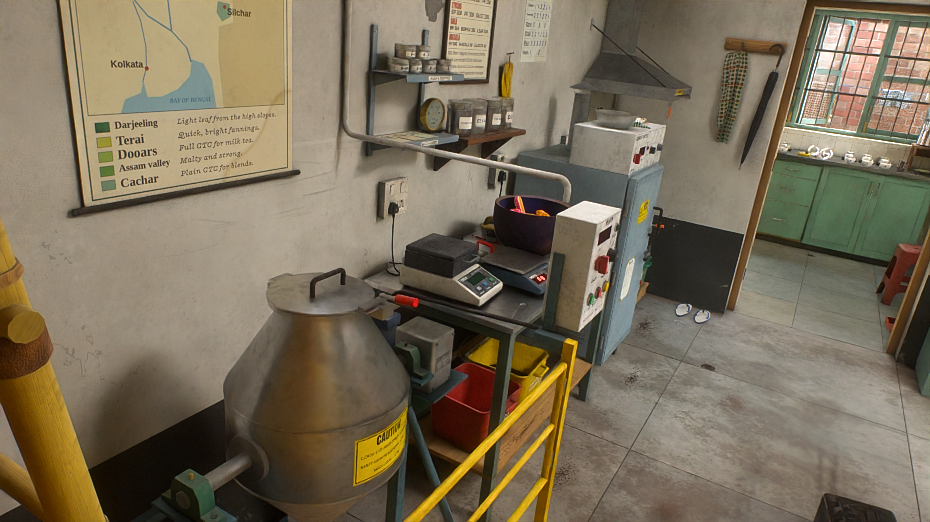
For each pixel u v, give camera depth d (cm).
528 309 220.6
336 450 134.4
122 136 141.4
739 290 457.1
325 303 135.8
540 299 230.1
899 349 402.6
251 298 189.7
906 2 354.9
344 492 139.3
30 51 122.2
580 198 305.5
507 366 211.2
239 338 189.6
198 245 168.0
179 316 168.5
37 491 65.0
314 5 181.7
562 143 374.8
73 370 146.5
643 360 371.0
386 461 145.4
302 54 182.5
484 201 308.1
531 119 331.2
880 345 425.1
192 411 180.9
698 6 408.2
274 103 176.8
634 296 350.9
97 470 158.8
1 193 124.1
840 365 390.4
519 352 282.3
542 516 181.8
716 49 409.3
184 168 157.1
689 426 309.9
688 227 447.2
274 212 188.8
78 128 132.7
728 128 415.6
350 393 135.5
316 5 182.3
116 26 134.2
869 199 586.0
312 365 134.0
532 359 280.1
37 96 125.2
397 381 146.9
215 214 170.2
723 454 290.7
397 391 145.3
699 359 379.3
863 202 589.0
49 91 126.9
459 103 241.2
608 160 293.7
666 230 455.6
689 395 338.1
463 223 295.0
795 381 364.8
